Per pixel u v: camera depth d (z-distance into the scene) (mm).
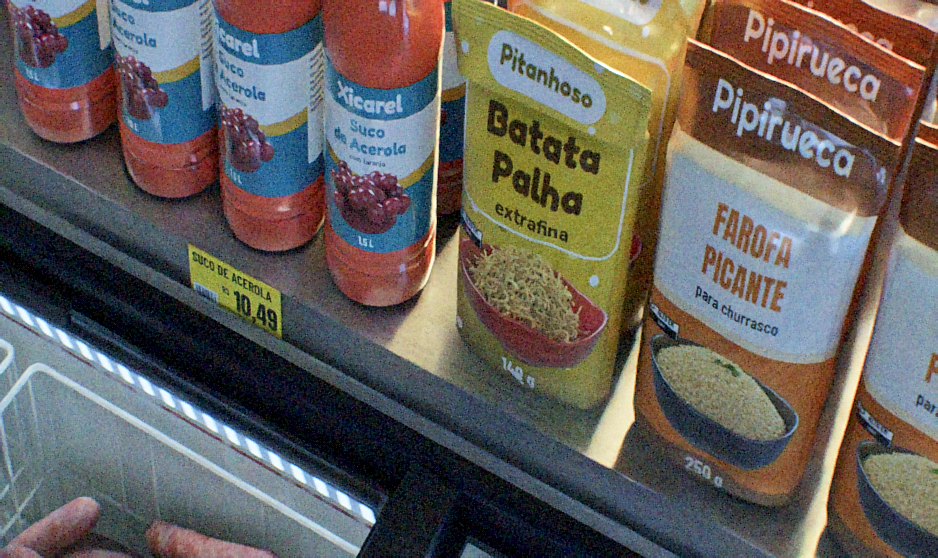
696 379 960
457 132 1109
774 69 933
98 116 1174
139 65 1077
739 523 992
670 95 965
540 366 1027
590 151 924
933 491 907
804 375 923
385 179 1020
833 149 871
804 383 926
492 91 936
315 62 1042
